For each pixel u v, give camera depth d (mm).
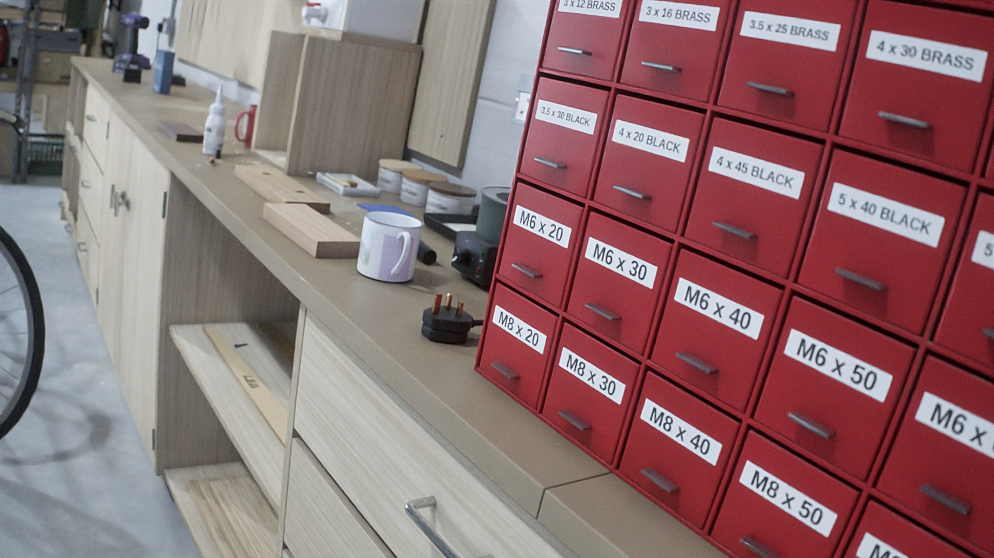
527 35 1327
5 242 1683
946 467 384
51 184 4413
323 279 915
